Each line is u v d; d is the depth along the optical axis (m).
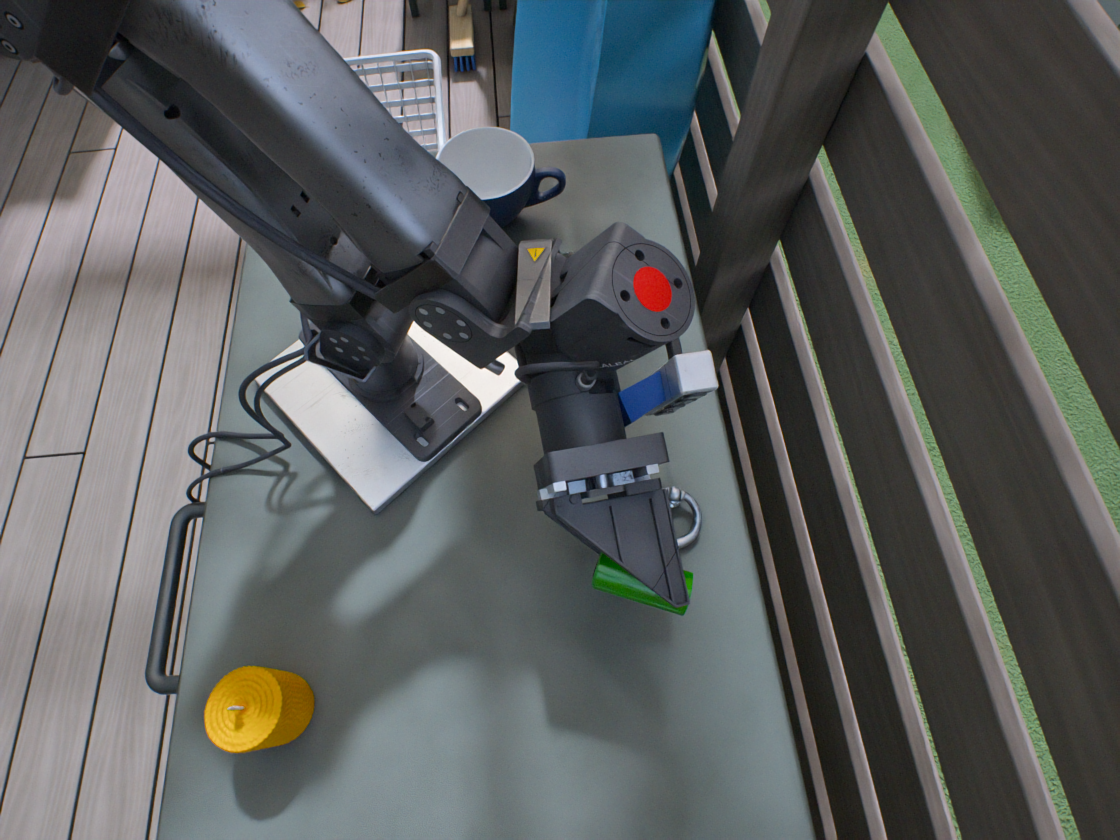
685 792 0.442
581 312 0.332
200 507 0.562
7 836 0.914
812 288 0.636
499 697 0.472
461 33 1.580
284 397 0.573
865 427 0.556
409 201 0.324
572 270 0.364
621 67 0.748
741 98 0.785
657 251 0.346
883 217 0.499
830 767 0.689
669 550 0.387
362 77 1.616
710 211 0.959
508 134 0.633
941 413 0.448
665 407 0.427
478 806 0.442
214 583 0.514
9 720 0.983
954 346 0.427
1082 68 0.310
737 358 0.893
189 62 0.266
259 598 0.508
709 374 0.381
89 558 1.092
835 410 0.610
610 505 0.387
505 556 0.518
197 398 1.223
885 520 0.535
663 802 0.440
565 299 0.348
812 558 0.726
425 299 0.356
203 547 0.528
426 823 0.438
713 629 0.489
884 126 0.486
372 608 0.503
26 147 1.549
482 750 0.457
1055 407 0.364
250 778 0.453
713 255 0.750
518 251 0.383
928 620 0.484
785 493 0.761
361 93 0.303
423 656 0.486
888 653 0.556
